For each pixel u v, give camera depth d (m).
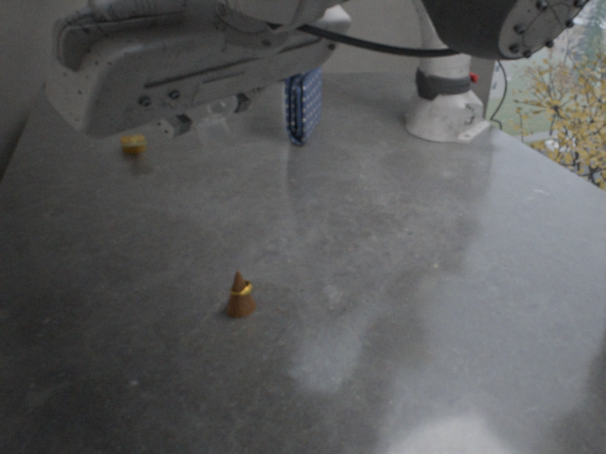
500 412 0.379
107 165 0.640
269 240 0.543
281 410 0.351
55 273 0.442
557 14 0.223
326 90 1.126
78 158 0.645
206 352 0.387
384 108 1.068
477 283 0.532
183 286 0.453
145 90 0.243
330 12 0.330
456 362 0.420
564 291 0.543
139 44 0.218
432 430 0.355
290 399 0.360
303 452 0.324
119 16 0.207
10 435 0.302
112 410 0.330
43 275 0.437
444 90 0.888
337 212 0.624
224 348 0.394
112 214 0.540
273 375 0.377
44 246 0.473
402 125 0.981
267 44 0.288
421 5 0.842
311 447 0.329
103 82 0.216
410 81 1.334
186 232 0.532
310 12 0.257
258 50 0.276
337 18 0.332
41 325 0.386
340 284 0.493
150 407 0.337
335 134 0.877
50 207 0.534
